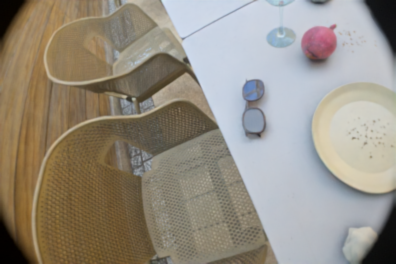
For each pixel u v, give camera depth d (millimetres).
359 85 320
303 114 360
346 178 281
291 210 310
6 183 570
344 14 400
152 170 774
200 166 707
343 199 285
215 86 459
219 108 433
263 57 440
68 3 1527
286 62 413
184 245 629
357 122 312
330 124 330
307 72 387
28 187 649
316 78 375
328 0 431
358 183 273
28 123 767
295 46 419
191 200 674
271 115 383
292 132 356
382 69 326
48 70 712
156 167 773
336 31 394
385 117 294
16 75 788
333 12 413
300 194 313
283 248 292
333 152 311
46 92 941
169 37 1049
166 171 751
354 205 275
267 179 343
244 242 567
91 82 683
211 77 474
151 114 630
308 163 326
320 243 275
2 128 636
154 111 618
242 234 573
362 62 348
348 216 273
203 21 563
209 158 713
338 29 393
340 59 369
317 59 388
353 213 271
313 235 283
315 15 429
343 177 282
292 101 377
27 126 757
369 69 338
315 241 279
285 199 320
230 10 540
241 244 570
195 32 563
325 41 330
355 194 280
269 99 397
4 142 625
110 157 1222
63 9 1413
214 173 678
